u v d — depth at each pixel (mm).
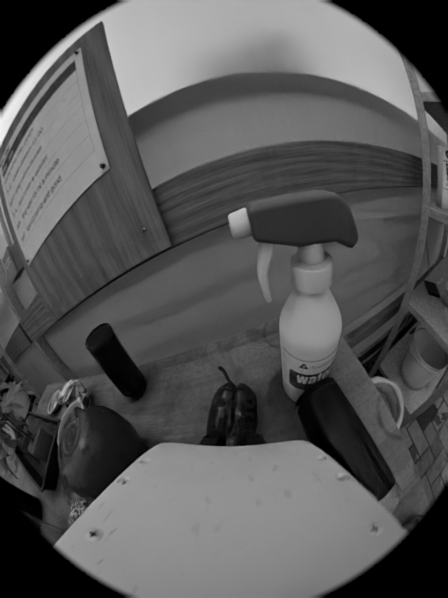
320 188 270
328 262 104
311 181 263
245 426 114
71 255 253
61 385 381
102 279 295
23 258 208
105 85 105
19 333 329
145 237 272
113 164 195
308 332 123
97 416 141
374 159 222
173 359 343
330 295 120
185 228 289
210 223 291
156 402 267
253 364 273
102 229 247
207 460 55
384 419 113
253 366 270
